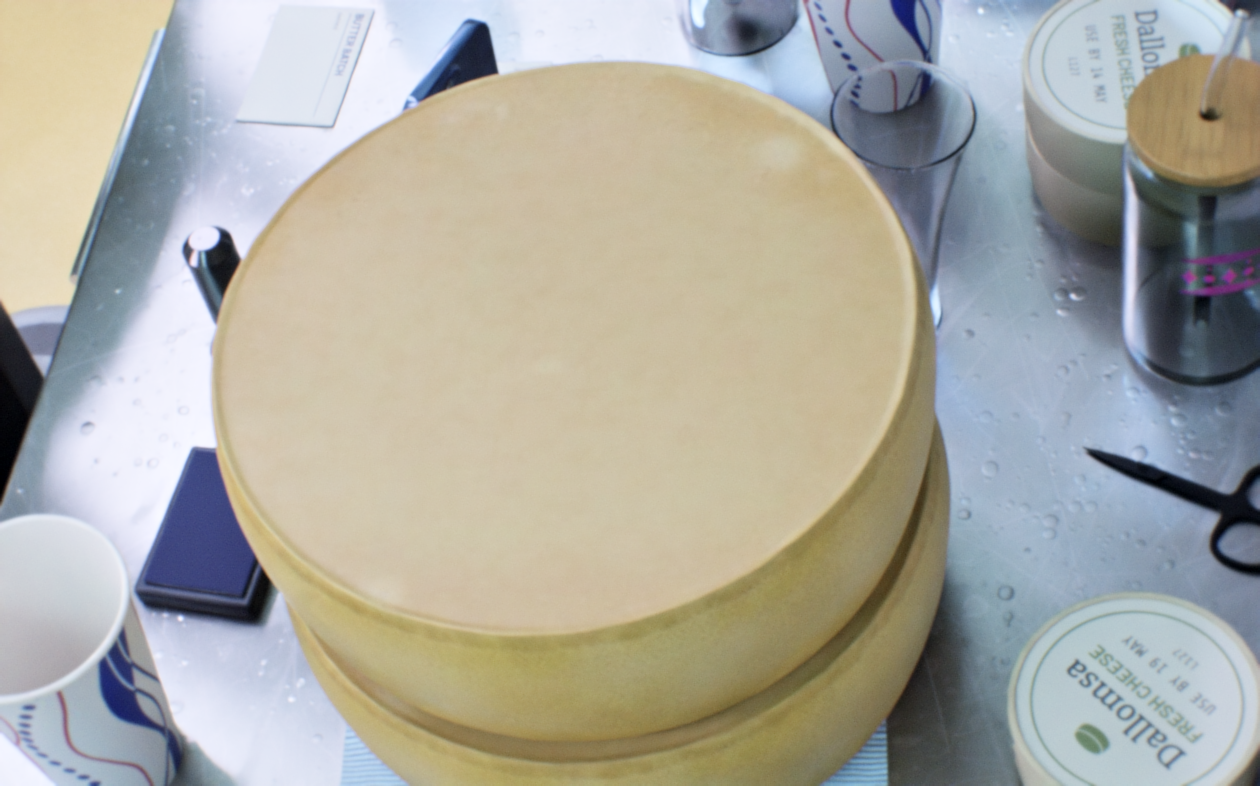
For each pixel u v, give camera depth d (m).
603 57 1.396
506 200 1.077
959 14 1.375
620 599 0.958
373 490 1.002
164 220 1.375
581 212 1.067
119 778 1.141
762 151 1.071
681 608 0.952
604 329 1.030
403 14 1.437
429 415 1.019
